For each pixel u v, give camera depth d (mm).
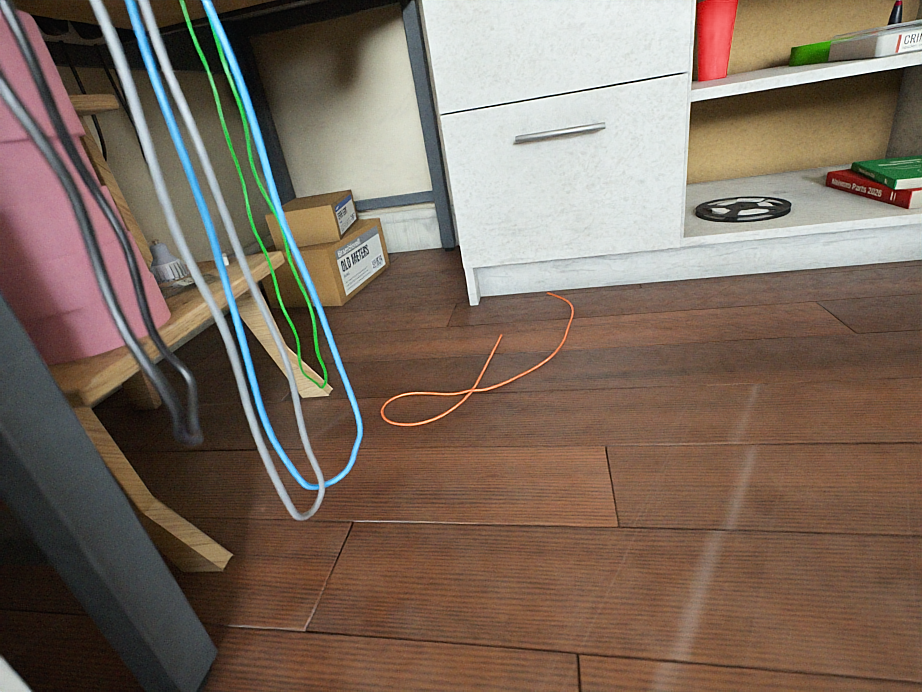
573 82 839
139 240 736
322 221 1196
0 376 274
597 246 959
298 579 494
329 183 1561
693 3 779
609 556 463
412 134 1449
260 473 661
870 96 1201
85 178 274
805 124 1249
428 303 1140
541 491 550
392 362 897
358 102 1434
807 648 367
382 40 1350
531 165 912
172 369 1026
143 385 853
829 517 464
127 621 347
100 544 325
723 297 923
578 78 835
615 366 763
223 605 481
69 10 699
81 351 459
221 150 1350
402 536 524
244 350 387
